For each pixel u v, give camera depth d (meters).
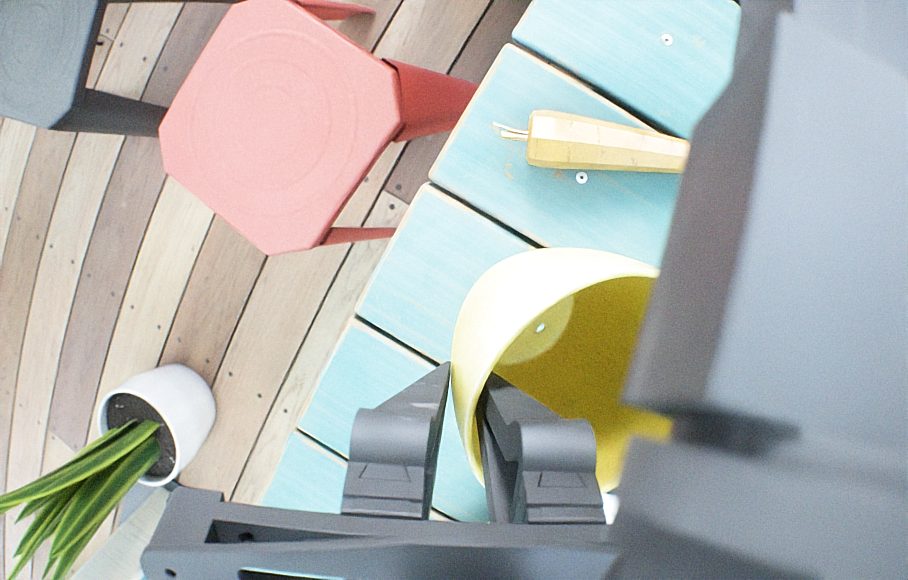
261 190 0.701
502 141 0.375
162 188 1.199
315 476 0.458
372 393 0.432
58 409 1.397
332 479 0.457
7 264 1.299
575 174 0.375
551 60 0.361
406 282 0.407
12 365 1.385
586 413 0.276
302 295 1.217
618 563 0.067
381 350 0.422
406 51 1.063
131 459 1.056
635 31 0.346
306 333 1.248
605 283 0.265
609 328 0.277
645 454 0.050
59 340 1.334
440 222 0.394
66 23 0.665
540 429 0.164
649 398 0.056
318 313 1.240
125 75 1.129
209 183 0.705
